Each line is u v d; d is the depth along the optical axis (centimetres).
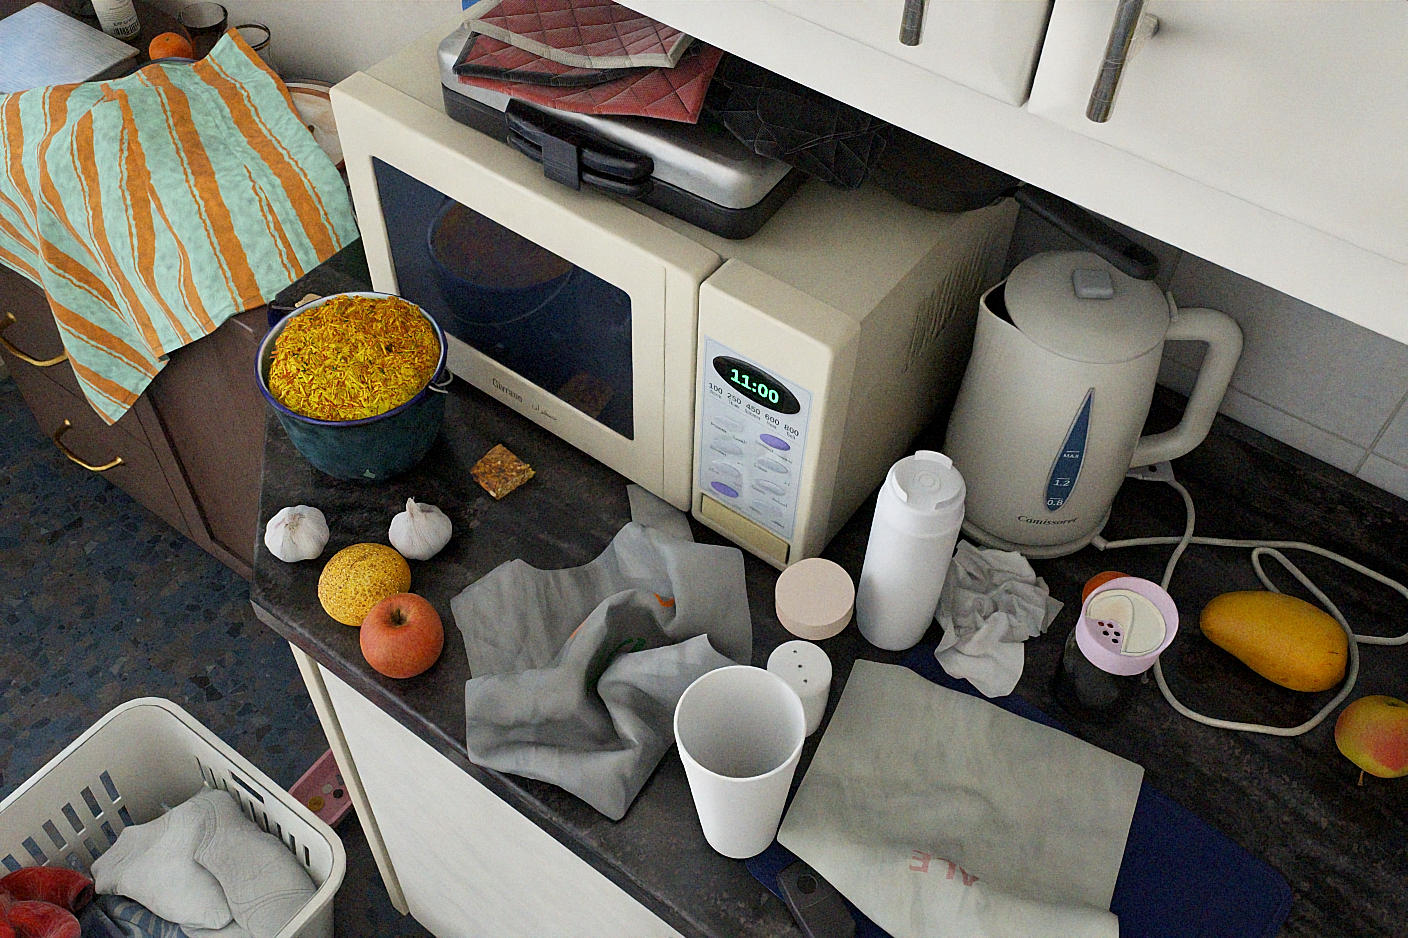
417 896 153.4
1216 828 96.7
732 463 102.6
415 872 146.0
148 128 146.7
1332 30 54.9
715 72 90.9
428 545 107.2
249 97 153.7
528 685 94.7
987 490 107.2
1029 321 96.6
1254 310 106.4
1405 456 106.6
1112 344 95.0
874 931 90.6
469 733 96.9
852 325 88.7
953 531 93.7
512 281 108.5
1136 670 95.1
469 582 108.4
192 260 142.3
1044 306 96.7
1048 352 95.9
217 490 189.6
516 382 115.4
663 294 94.3
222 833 166.7
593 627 98.4
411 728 102.5
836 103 92.2
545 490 115.0
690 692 86.7
